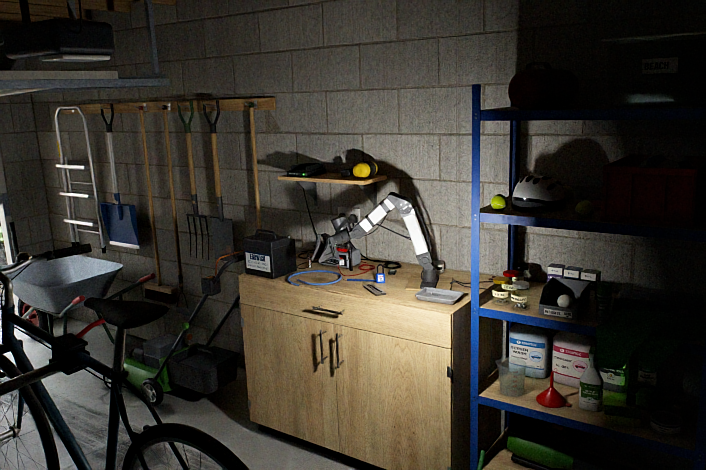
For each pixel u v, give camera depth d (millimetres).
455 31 2858
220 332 4249
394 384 2748
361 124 3253
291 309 3011
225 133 3825
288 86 3472
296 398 3119
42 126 4955
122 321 1585
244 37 3580
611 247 2665
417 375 2668
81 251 2235
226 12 3617
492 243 2973
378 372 2786
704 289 2495
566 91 2411
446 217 3083
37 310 4692
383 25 3062
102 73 3639
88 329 1917
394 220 3264
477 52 2821
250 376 3282
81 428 3506
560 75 2391
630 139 2535
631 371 2726
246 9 3530
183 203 4182
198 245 4186
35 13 4000
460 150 2967
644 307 2402
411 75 3031
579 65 2586
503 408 2614
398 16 3005
